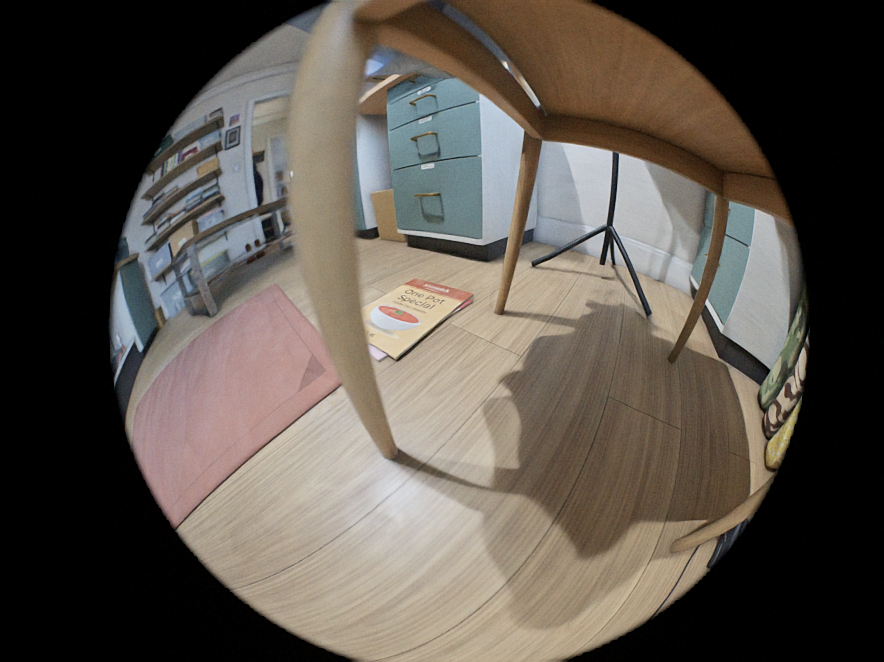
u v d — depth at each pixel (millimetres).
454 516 191
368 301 602
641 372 340
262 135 1635
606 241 602
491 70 88
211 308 609
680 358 350
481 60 74
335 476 221
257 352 413
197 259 469
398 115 611
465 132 528
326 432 277
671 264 648
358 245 1183
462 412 315
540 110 221
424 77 441
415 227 901
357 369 130
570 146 701
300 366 381
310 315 559
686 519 87
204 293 552
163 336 512
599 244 867
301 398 316
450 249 907
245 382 329
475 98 430
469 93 425
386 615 65
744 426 128
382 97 621
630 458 214
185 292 609
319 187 62
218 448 184
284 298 658
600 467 217
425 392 347
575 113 191
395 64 112
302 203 63
